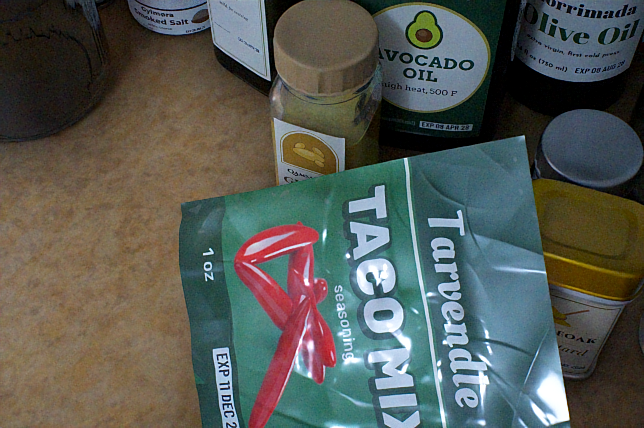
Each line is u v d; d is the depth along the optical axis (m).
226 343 0.381
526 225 0.340
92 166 0.484
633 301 0.435
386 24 0.414
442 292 0.348
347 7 0.396
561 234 0.347
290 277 0.367
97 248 0.455
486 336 0.345
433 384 0.349
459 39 0.413
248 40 0.478
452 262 0.348
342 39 0.385
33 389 0.413
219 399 0.382
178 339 0.426
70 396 0.410
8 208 0.469
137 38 0.537
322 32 0.388
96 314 0.434
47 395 0.411
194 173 0.481
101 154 0.488
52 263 0.450
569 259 0.340
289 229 0.369
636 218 0.350
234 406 0.377
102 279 0.445
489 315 0.345
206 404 0.386
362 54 0.380
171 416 0.405
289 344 0.365
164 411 0.406
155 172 0.481
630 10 0.433
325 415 0.363
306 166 0.430
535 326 0.338
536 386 0.338
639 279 0.338
